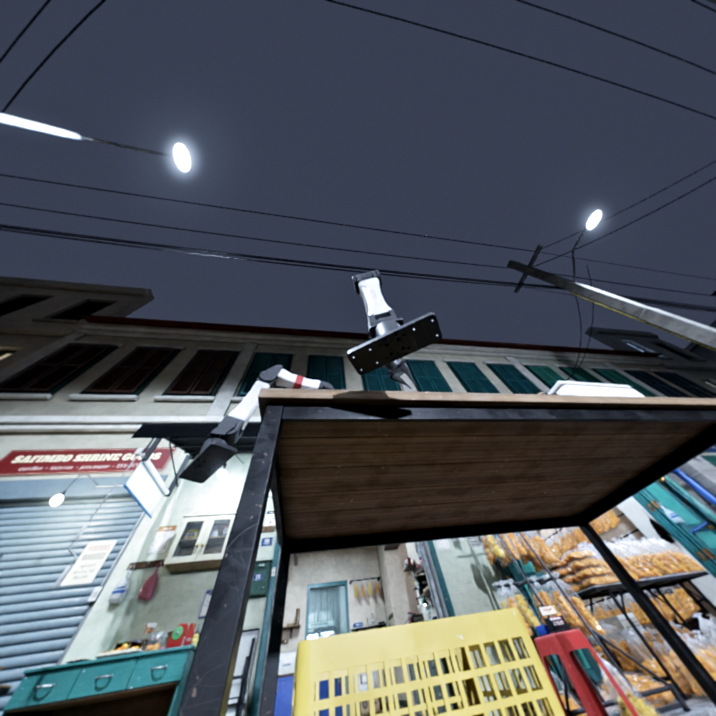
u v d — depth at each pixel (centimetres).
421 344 49.8
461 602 288.6
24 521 300.4
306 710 36.8
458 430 64.0
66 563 275.2
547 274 664.4
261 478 37.2
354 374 639.1
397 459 68.8
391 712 37.9
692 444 83.4
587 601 549.7
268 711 61.7
